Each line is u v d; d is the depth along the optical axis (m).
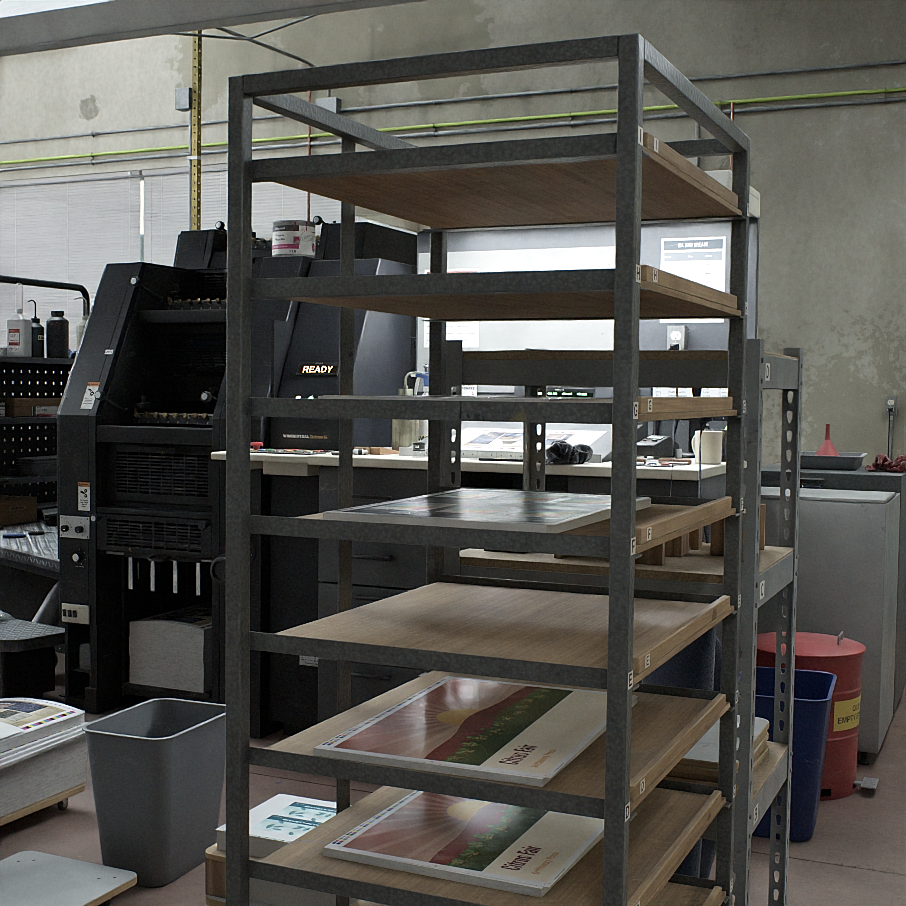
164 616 4.743
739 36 7.178
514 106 7.754
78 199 9.193
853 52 6.927
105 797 3.058
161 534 4.711
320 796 3.761
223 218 8.684
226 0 4.656
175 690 4.602
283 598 4.347
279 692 4.369
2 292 9.528
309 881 1.701
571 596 2.131
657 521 1.616
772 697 3.383
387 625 1.850
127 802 3.035
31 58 9.291
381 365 4.478
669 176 1.656
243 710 1.716
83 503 4.644
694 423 4.117
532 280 1.536
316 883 1.696
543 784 1.616
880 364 6.937
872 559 4.072
